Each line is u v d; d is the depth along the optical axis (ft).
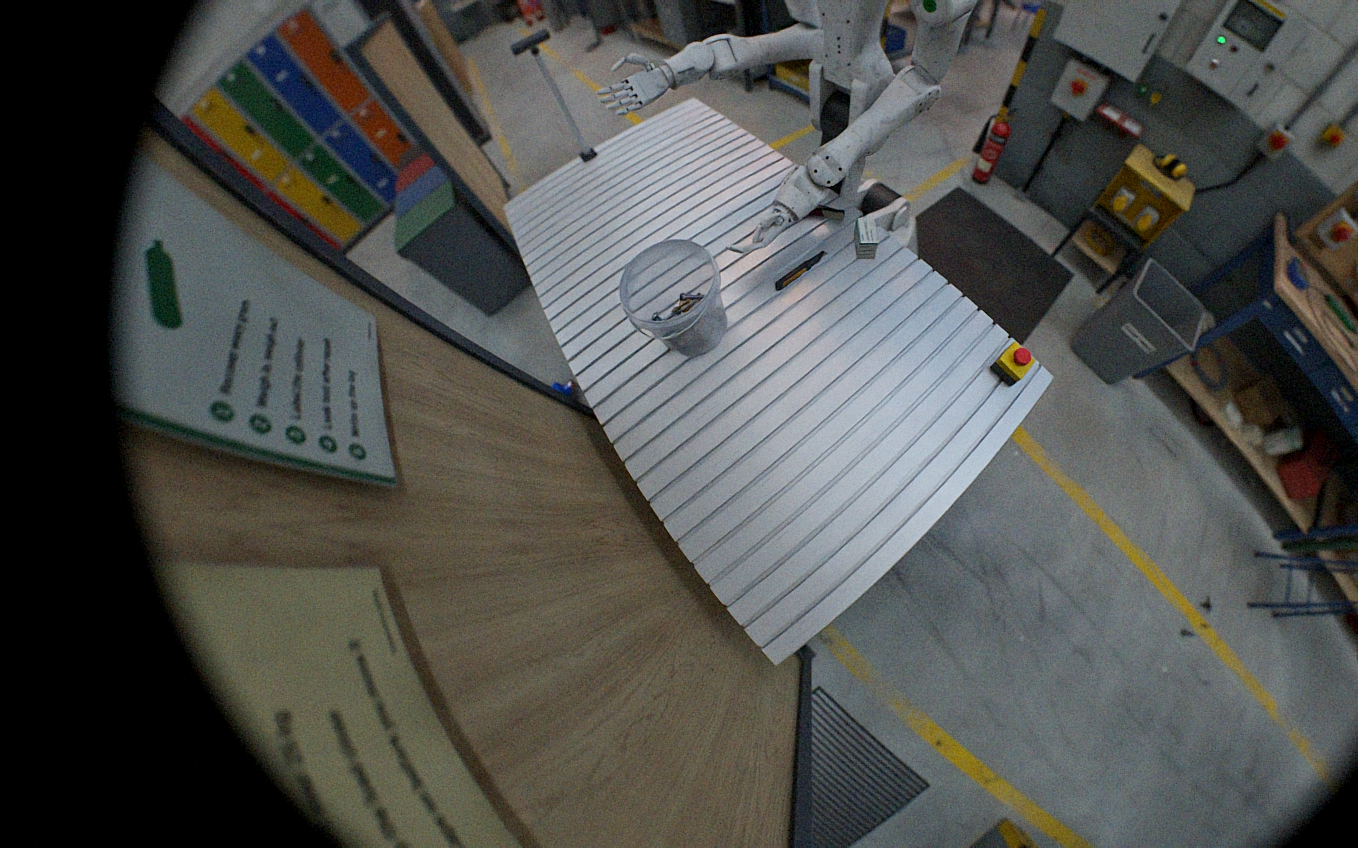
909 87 2.389
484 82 11.065
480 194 4.576
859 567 2.053
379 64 2.436
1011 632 3.582
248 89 2.615
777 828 0.970
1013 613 3.692
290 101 3.587
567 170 3.786
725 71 2.529
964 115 8.287
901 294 2.923
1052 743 2.801
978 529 4.215
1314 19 1.486
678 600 2.347
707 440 2.415
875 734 3.087
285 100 3.476
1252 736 2.076
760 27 9.183
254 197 0.630
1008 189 7.001
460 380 1.782
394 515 0.837
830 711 3.236
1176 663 3.018
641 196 3.488
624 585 1.925
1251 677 2.585
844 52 2.372
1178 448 4.499
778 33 2.696
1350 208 1.890
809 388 2.580
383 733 0.314
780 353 2.700
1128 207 4.666
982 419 2.459
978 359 2.666
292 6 2.609
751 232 3.234
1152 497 4.201
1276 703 2.213
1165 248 5.014
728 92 8.745
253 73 2.543
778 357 2.686
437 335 1.775
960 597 3.840
